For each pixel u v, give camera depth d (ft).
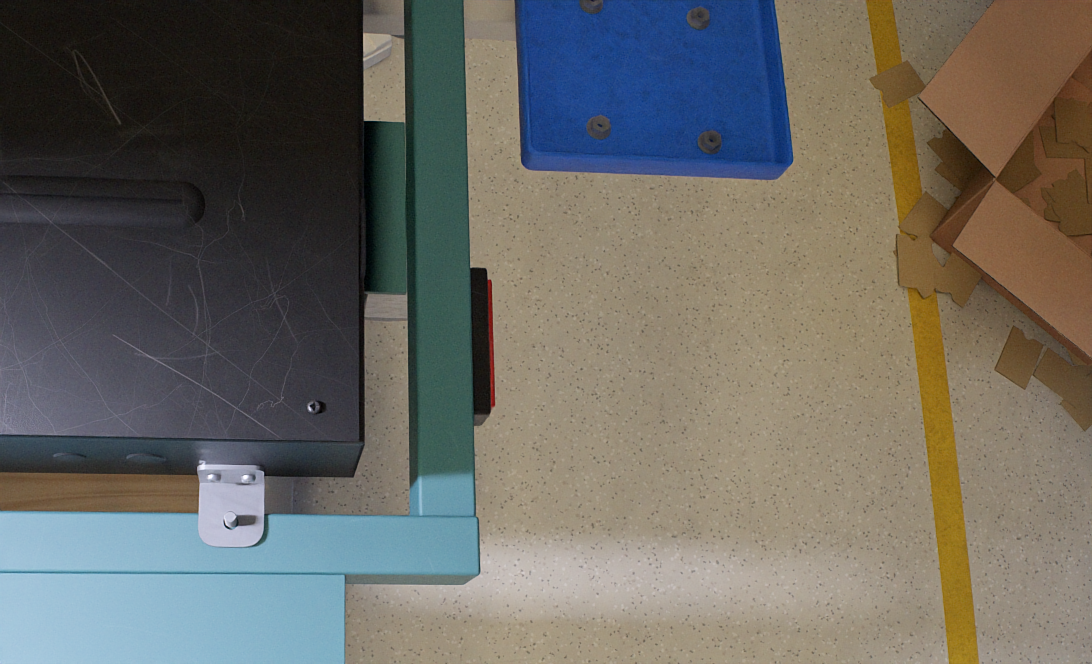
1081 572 5.312
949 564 5.260
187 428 2.000
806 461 5.314
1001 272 4.813
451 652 4.969
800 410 5.370
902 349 5.490
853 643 5.135
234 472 2.238
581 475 5.205
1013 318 5.586
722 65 2.712
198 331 2.042
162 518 2.298
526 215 5.477
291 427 2.017
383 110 5.538
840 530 5.252
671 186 5.579
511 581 5.064
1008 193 5.026
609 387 5.314
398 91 5.568
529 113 2.559
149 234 2.076
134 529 2.288
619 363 5.345
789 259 5.545
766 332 5.446
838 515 5.268
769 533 5.219
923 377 5.465
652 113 2.665
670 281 5.463
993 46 5.142
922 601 5.209
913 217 5.655
